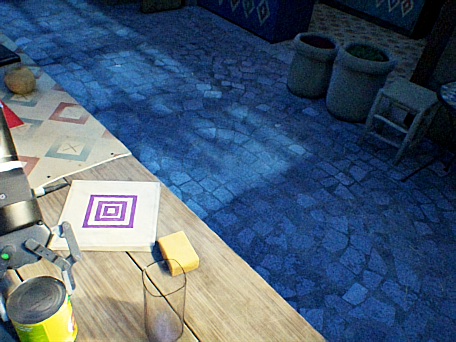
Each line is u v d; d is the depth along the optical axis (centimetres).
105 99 261.4
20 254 53.6
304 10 373.2
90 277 69.6
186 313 66.4
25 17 346.1
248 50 351.4
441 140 261.5
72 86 268.3
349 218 201.7
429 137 266.8
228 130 250.6
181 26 374.6
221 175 215.8
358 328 155.0
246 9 373.8
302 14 374.4
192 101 272.8
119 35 341.4
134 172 92.0
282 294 162.3
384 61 253.5
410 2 404.6
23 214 51.8
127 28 355.0
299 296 162.7
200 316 66.3
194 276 72.1
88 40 326.1
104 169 91.6
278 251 179.5
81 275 69.7
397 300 167.1
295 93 295.4
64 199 83.0
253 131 253.4
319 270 174.2
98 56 306.5
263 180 216.6
